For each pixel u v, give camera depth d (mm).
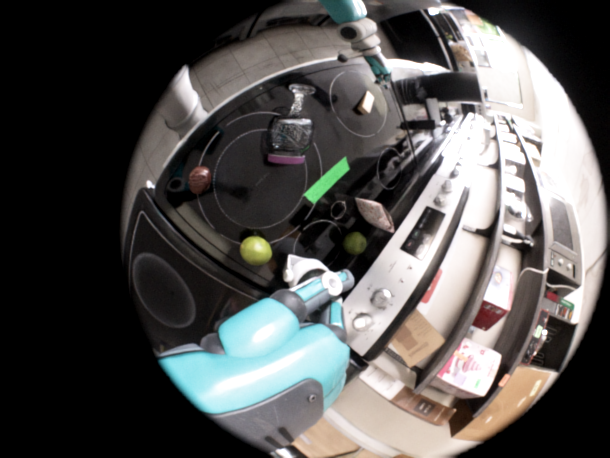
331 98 272
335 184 382
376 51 144
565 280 228
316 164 323
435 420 223
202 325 172
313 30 404
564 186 622
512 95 1290
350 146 371
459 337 439
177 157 88
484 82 1638
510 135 1094
